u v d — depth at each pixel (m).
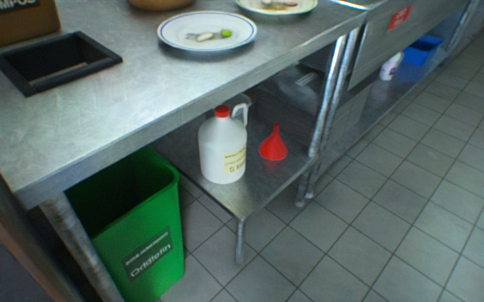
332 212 1.459
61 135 0.473
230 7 0.896
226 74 0.612
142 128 0.493
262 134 1.363
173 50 0.689
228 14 0.802
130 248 0.863
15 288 0.357
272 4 0.907
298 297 1.172
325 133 1.247
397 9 1.092
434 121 1.980
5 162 0.430
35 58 0.685
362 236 1.366
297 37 0.744
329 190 1.557
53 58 0.711
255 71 0.637
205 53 0.679
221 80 0.595
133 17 0.833
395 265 1.268
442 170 1.663
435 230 1.390
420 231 1.386
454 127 1.936
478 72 2.451
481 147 1.801
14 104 0.532
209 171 1.119
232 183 1.153
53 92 0.560
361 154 1.751
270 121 1.552
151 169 1.003
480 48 2.772
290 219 1.429
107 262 0.821
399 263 1.274
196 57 0.664
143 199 1.226
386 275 1.237
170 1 0.835
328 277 1.230
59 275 0.769
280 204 1.491
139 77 0.601
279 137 1.238
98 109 0.523
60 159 0.434
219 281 1.215
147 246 0.919
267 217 1.436
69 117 0.506
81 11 0.864
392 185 1.584
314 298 1.170
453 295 1.181
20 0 0.666
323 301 1.162
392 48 1.266
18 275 0.351
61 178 0.431
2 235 0.313
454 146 1.806
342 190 1.557
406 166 1.684
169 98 0.548
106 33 0.755
